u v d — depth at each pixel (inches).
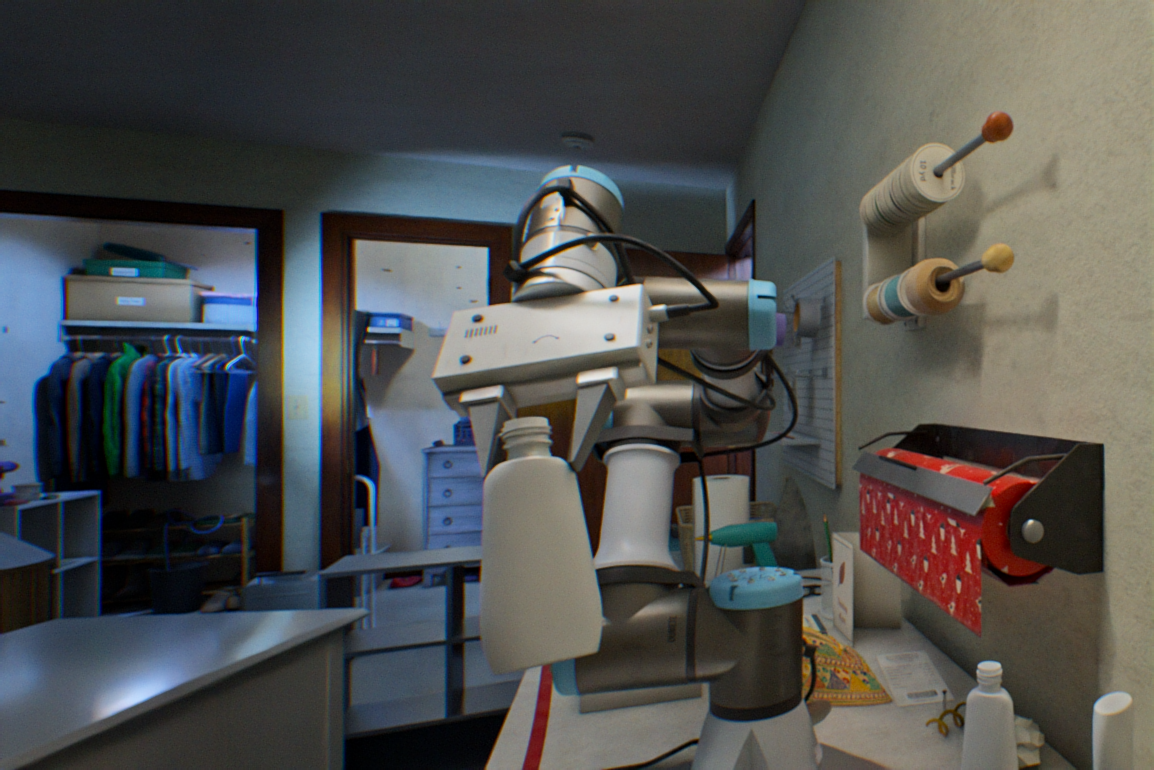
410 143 136.90
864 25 64.19
